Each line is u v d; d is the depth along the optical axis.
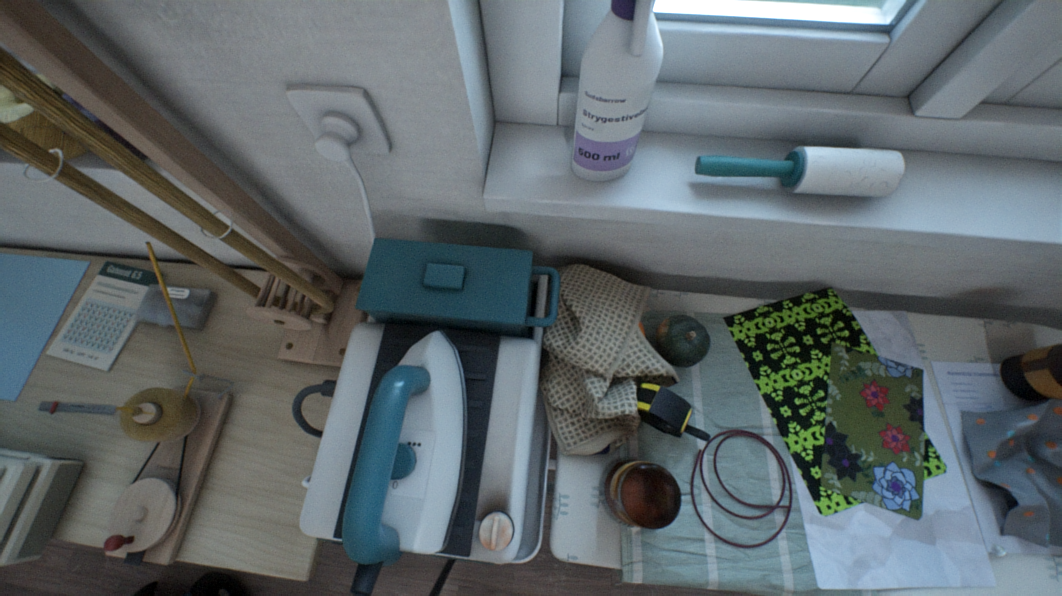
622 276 0.707
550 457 1.380
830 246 0.548
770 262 0.606
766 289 0.691
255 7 0.323
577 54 0.457
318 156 0.492
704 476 0.527
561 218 0.559
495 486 0.451
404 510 0.390
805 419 0.546
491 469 0.457
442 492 0.407
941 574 0.478
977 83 0.399
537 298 0.586
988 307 0.659
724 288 0.705
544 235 0.607
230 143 0.486
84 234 0.798
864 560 0.484
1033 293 0.601
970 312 0.684
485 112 0.466
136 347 0.787
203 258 0.543
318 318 0.749
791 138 0.492
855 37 0.408
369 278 0.512
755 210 0.464
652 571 0.488
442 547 0.422
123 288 0.829
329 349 0.752
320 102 0.397
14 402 0.754
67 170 0.380
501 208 0.499
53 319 0.812
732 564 0.488
